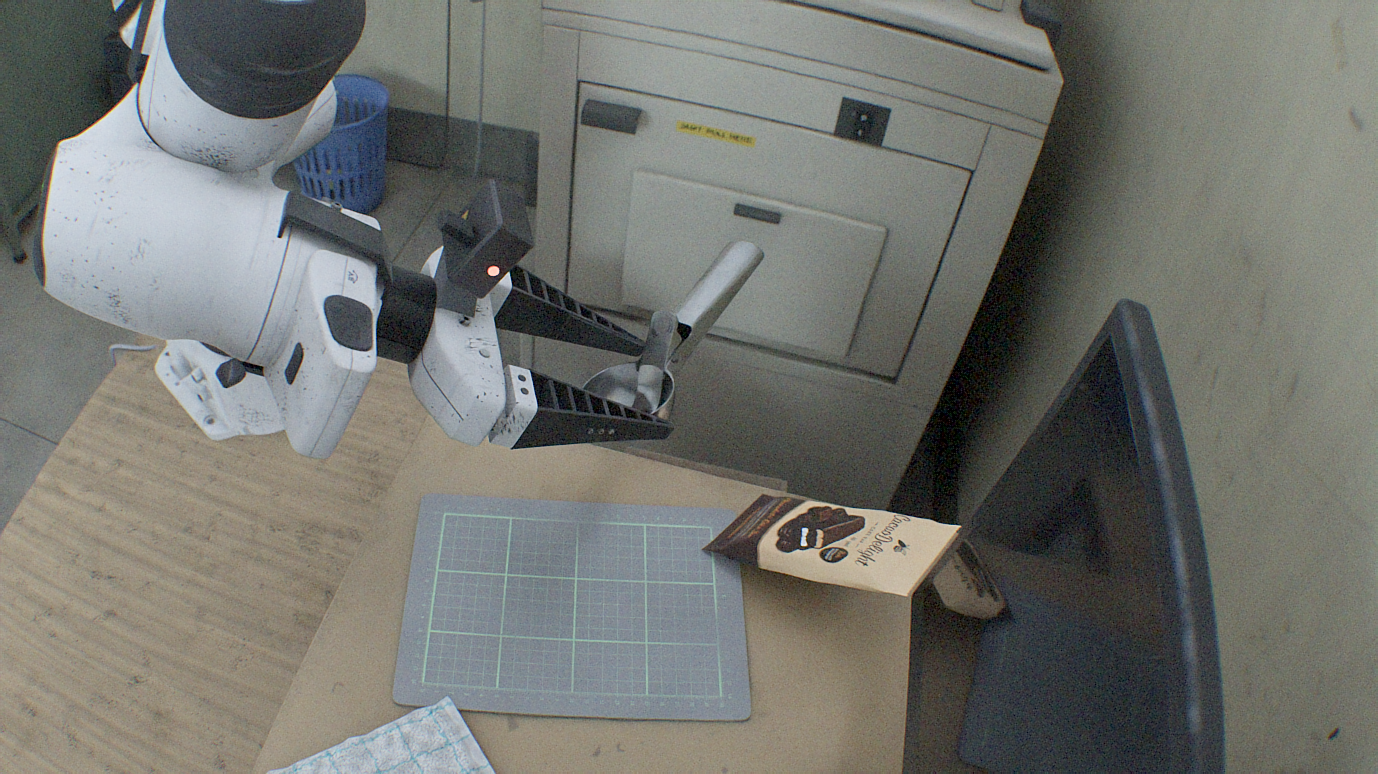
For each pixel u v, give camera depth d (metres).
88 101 2.076
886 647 0.650
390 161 2.311
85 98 2.059
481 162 2.276
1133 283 0.930
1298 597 0.465
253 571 0.854
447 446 0.747
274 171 0.482
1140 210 0.937
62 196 0.361
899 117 1.054
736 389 1.433
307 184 2.051
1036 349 1.263
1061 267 1.215
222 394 0.928
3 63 1.670
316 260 0.418
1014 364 1.363
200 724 0.735
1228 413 0.649
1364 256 0.442
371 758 0.552
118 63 1.903
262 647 0.800
